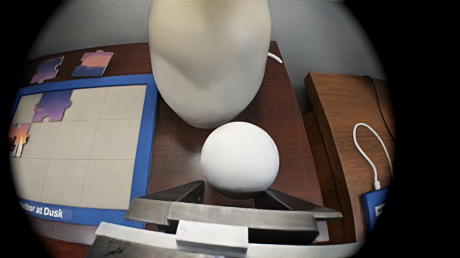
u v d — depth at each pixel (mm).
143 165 206
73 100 255
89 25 290
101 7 262
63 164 211
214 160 112
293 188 200
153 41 134
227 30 110
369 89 341
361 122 305
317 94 334
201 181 150
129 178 204
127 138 226
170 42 121
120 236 56
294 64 391
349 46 329
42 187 197
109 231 58
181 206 61
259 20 116
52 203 189
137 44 312
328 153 306
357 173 263
